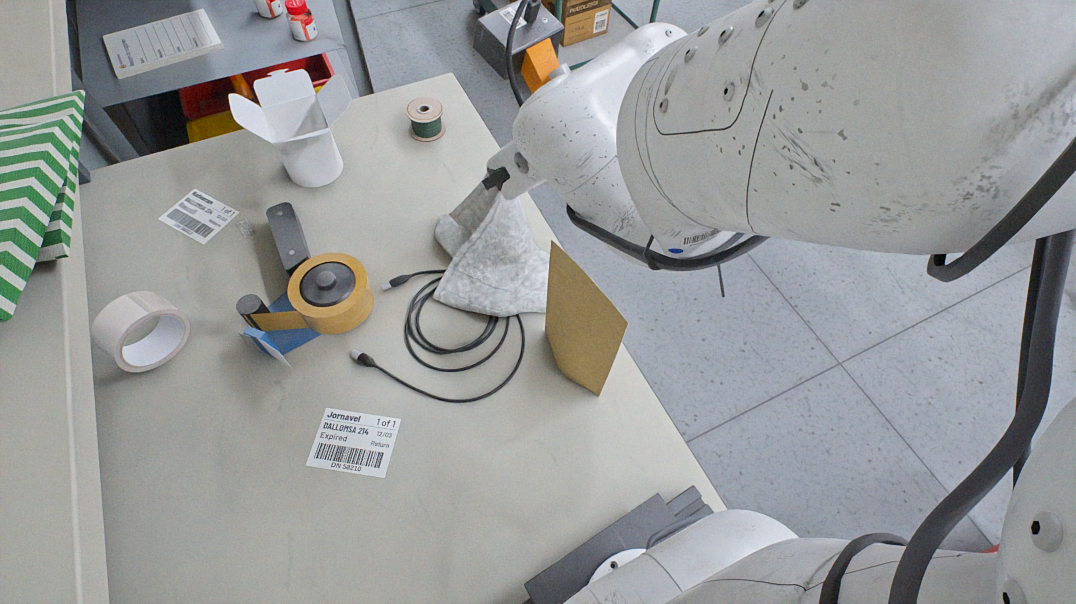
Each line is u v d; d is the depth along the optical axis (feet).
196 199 2.944
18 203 0.804
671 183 0.695
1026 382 0.560
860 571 0.640
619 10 7.882
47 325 0.823
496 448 2.284
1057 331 6.024
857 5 0.398
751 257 6.440
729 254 0.908
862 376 5.669
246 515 2.120
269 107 2.836
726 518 1.125
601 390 2.347
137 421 2.301
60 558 0.659
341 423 2.320
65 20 1.299
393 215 2.927
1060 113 0.348
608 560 1.905
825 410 5.461
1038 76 0.342
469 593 2.001
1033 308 0.672
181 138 5.059
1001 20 0.342
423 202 2.981
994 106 0.350
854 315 6.058
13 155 0.857
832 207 0.461
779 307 6.085
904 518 4.938
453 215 2.455
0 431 0.737
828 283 6.275
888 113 0.379
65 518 0.683
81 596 0.643
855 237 0.481
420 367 2.468
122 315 2.218
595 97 1.146
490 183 1.895
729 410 5.432
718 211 0.647
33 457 0.720
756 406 5.463
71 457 0.724
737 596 0.723
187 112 4.724
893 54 0.370
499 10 1.571
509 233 2.415
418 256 2.790
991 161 0.364
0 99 1.080
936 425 5.411
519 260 2.586
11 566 0.653
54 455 0.723
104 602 0.673
